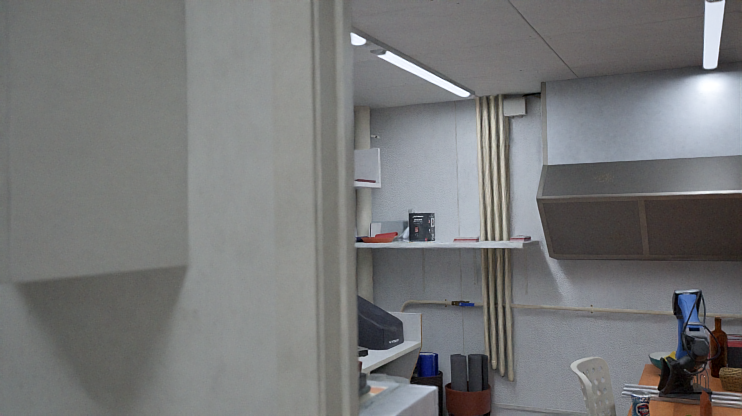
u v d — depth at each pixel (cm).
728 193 307.1
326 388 91.2
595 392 308.3
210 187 99.5
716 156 326.3
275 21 93.4
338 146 95.5
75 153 83.1
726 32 270.0
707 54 291.0
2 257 74.2
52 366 114.1
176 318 102.2
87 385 110.4
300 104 91.5
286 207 92.4
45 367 114.9
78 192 83.4
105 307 108.8
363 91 381.2
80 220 83.5
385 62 310.8
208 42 99.9
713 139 327.0
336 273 94.5
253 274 96.0
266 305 95.0
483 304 401.1
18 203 76.0
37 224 78.1
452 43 278.9
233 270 97.6
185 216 100.6
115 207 88.6
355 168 416.9
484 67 325.4
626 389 292.1
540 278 394.7
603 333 379.0
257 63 96.0
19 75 76.5
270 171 94.9
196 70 100.9
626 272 373.9
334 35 95.8
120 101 89.8
